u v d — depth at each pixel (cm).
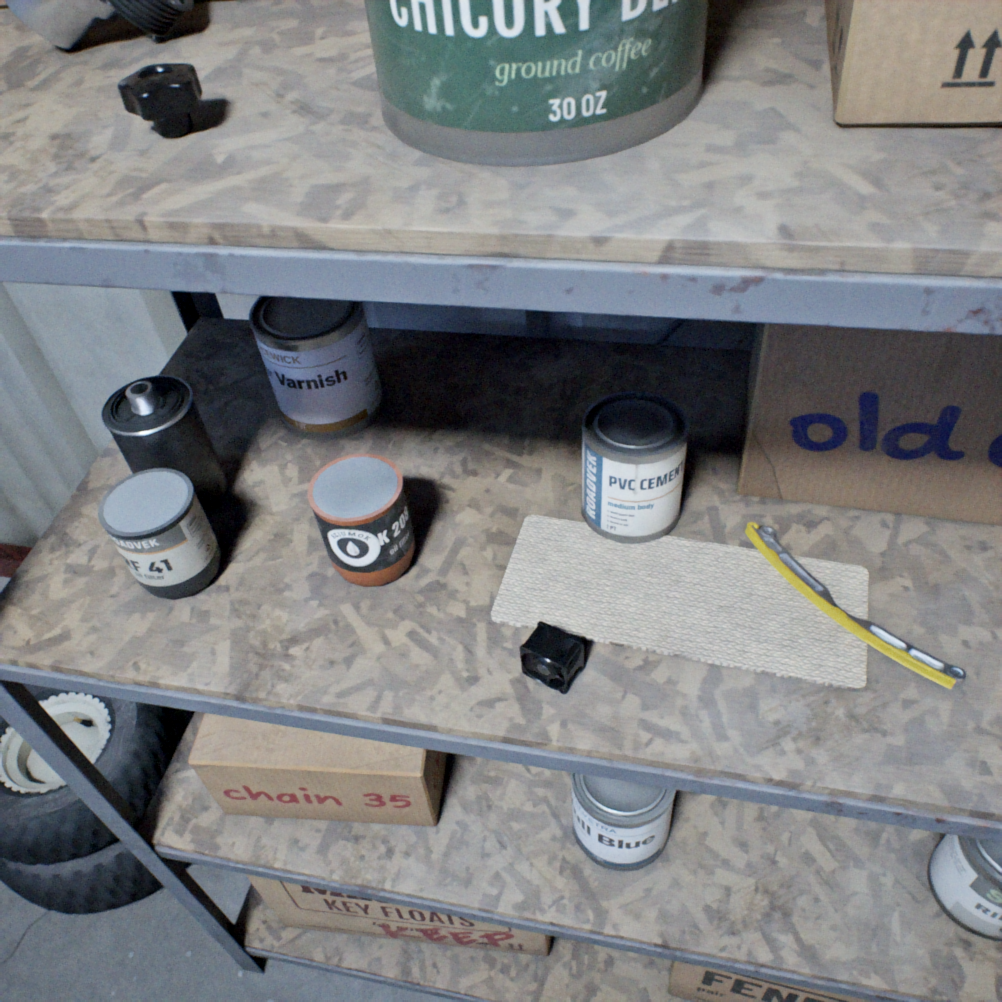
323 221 37.5
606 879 98.6
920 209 34.1
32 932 150.0
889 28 35.6
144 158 43.1
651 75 37.8
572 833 102.4
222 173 41.3
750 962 91.9
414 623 75.0
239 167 41.6
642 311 36.5
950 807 60.8
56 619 78.7
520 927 98.5
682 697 68.1
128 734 141.0
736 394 90.9
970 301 33.1
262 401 96.9
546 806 104.9
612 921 95.6
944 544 75.7
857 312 34.5
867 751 63.8
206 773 98.9
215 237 38.9
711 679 68.9
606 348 97.9
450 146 39.8
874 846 98.5
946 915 93.1
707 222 34.8
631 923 95.3
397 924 125.7
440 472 87.0
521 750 67.6
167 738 145.5
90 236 40.4
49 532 86.1
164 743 144.7
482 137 38.8
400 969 129.8
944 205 34.1
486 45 35.8
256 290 40.1
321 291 39.4
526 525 80.8
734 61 44.8
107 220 39.5
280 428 93.6
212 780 100.1
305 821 106.2
